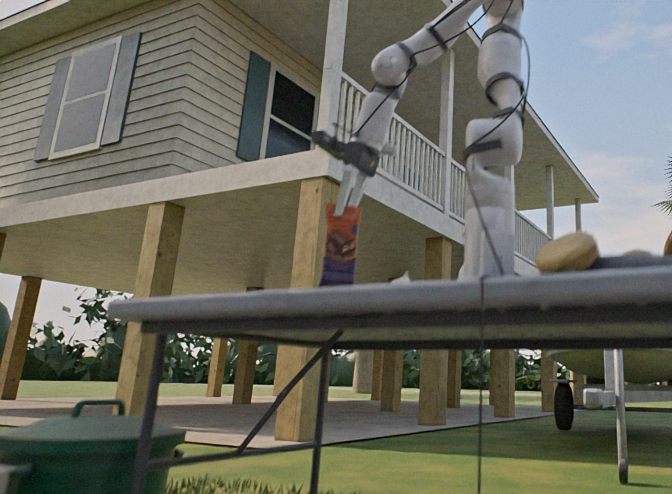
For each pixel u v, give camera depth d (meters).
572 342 1.531
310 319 1.119
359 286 1.030
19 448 1.239
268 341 1.615
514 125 1.076
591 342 1.510
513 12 1.303
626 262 0.936
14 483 1.254
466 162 1.089
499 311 0.956
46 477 1.244
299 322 1.129
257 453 1.542
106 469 1.288
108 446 1.282
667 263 0.937
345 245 1.202
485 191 1.040
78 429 1.305
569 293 0.860
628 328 1.221
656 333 1.335
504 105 1.124
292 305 1.080
